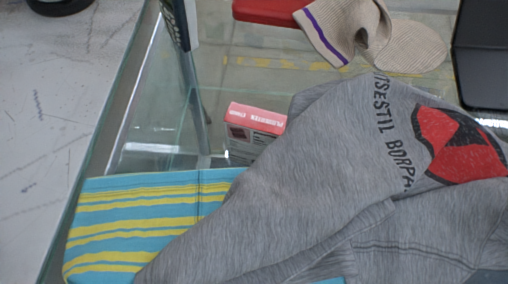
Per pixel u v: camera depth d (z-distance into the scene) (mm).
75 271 323
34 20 503
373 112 396
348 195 326
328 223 319
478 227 339
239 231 322
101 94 443
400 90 402
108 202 374
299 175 354
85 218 367
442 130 368
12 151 408
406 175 343
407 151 365
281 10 478
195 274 310
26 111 433
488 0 441
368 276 337
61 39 486
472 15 448
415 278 334
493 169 369
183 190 380
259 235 321
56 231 366
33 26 498
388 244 347
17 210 375
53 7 496
